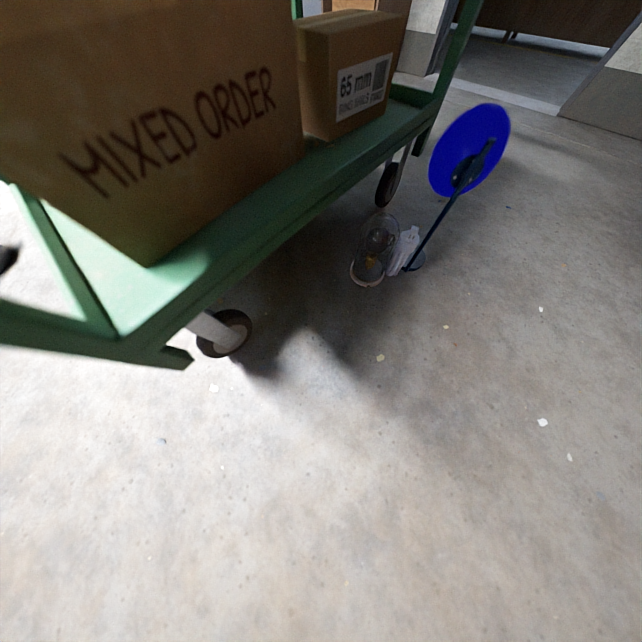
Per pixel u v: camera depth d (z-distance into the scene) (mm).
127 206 175
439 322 421
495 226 548
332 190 272
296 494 300
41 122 116
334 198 289
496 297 446
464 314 428
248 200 271
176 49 144
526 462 309
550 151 731
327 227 554
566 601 241
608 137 781
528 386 360
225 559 268
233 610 246
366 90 319
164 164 180
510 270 479
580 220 557
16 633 236
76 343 132
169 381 379
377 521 284
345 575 259
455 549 267
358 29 245
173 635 236
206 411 355
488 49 1405
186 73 156
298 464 318
